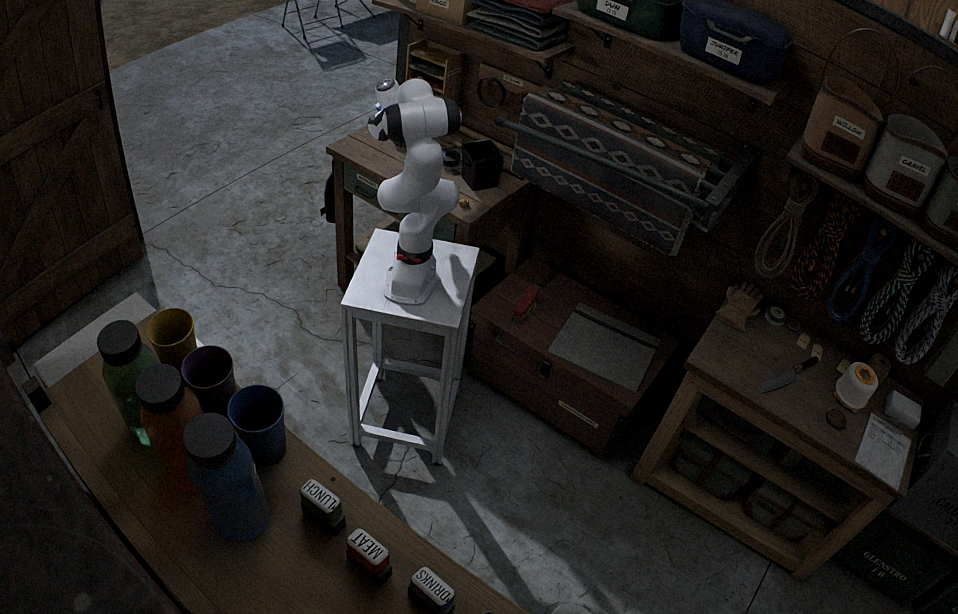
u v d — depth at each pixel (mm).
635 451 2871
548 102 2237
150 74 5080
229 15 6199
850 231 2092
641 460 2654
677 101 2285
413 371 2901
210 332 3076
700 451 2509
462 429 2864
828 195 1996
